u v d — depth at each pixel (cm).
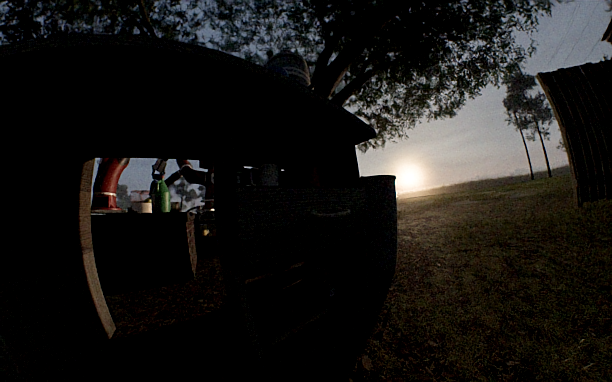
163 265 66.2
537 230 40.5
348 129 46.5
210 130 36.1
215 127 35.2
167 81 16.1
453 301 36.3
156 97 18.1
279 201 30.1
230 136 27.0
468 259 60.1
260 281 64.9
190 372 17.2
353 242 58.7
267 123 36.2
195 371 18.1
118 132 20.7
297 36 528.3
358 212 49.4
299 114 36.2
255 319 46.0
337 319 44.8
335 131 47.5
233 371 22.0
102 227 41.0
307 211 34.6
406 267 77.5
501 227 79.8
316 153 64.2
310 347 32.5
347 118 39.8
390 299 51.9
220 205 33.8
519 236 50.7
